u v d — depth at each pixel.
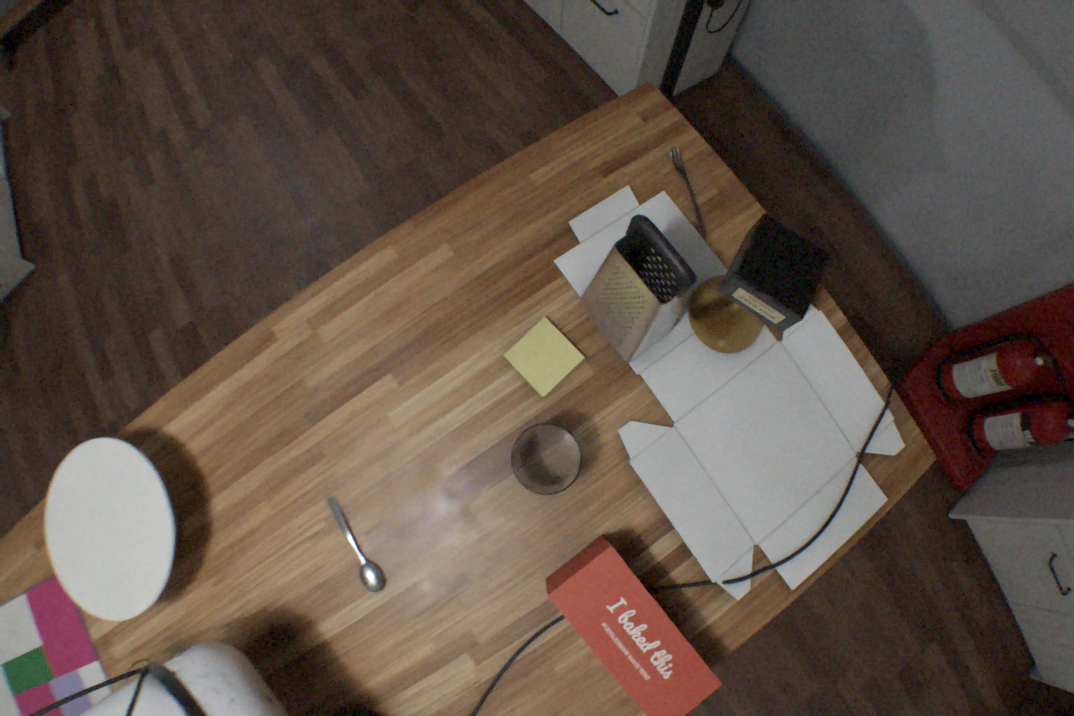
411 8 1.934
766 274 0.526
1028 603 1.282
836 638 1.461
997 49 0.963
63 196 1.779
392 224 1.730
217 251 1.715
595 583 0.558
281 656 0.621
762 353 0.704
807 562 0.637
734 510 0.662
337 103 1.835
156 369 1.629
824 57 1.505
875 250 1.725
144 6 2.001
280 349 0.705
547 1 1.711
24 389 1.610
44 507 0.652
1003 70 0.983
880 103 1.426
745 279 0.524
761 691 1.431
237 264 1.704
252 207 1.748
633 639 0.545
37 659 0.598
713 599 0.641
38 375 1.621
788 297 0.521
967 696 1.395
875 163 1.593
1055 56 0.824
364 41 1.899
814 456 0.676
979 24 0.967
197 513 0.658
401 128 1.808
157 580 0.536
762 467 0.673
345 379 0.697
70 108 1.879
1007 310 1.387
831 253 1.720
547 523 0.661
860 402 0.682
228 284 1.690
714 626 0.633
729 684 1.439
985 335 1.409
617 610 0.552
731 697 1.430
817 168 1.789
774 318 0.549
